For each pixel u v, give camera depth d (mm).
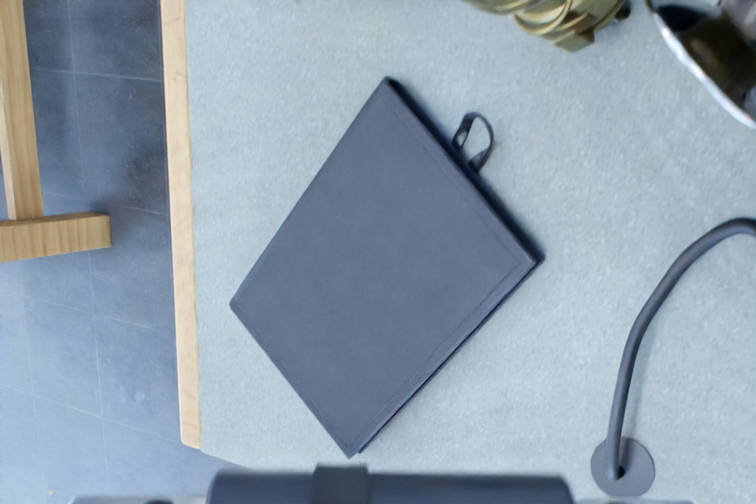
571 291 404
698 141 358
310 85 439
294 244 457
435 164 405
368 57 419
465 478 176
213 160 482
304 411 505
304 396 486
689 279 377
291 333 476
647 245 381
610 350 404
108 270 1876
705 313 378
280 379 507
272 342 485
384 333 447
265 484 171
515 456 446
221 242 497
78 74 1748
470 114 391
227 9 449
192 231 507
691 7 270
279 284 470
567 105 380
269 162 465
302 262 458
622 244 386
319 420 485
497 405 442
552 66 378
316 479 171
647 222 378
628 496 420
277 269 468
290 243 458
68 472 2160
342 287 451
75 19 1709
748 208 357
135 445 2006
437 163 404
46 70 1787
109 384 1986
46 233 1714
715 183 360
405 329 440
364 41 417
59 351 2036
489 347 434
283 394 509
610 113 372
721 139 354
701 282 375
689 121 358
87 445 2091
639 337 383
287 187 464
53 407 2111
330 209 440
